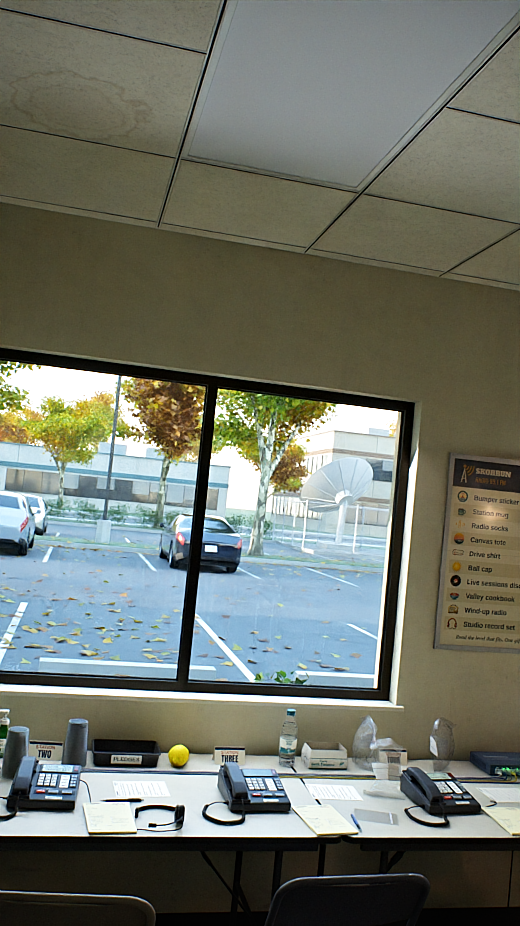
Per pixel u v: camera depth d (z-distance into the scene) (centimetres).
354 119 213.0
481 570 341.1
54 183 277.2
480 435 343.8
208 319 318.7
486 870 337.9
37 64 199.4
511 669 343.6
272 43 181.7
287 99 206.0
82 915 189.6
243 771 273.1
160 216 301.8
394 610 340.4
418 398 337.9
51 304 305.2
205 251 319.4
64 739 301.1
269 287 324.8
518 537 345.6
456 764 327.1
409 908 223.8
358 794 280.5
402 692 332.1
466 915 334.9
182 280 316.9
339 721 325.5
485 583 341.4
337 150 232.2
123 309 311.3
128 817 239.5
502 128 208.7
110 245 311.0
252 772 273.3
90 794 256.7
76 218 308.4
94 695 301.8
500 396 346.6
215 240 320.4
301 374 326.7
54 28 183.0
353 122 214.7
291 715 305.6
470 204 260.3
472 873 336.5
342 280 332.0
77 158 254.3
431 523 337.4
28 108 223.3
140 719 307.7
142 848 232.0
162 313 314.7
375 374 333.9
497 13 163.2
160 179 264.8
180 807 239.9
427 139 218.9
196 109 215.3
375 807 269.8
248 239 316.1
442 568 336.5
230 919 297.1
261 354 323.2
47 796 242.9
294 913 213.7
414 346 338.3
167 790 266.5
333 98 203.2
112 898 189.9
